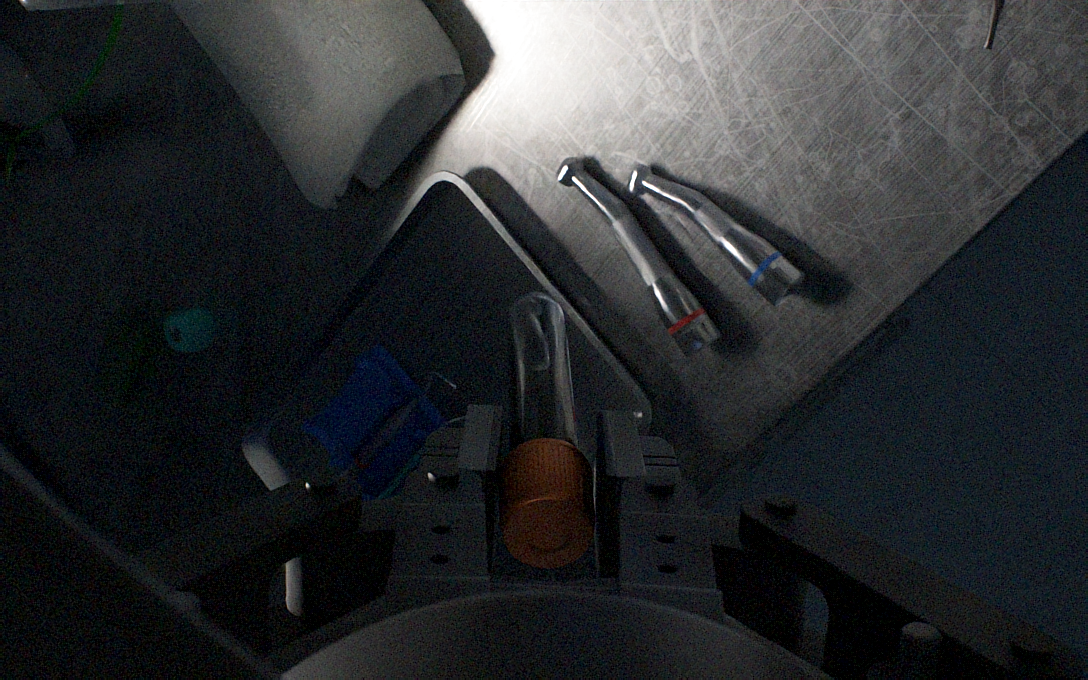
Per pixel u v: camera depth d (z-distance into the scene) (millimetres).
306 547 178
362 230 731
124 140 824
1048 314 1414
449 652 97
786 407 612
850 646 170
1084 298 1387
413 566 154
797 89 563
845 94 551
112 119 824
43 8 830
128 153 825
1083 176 1352
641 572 155
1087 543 1464
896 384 1538
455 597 141
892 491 1582
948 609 160
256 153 761
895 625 162
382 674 96
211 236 804
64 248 893
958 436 1513
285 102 678
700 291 619
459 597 141
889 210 555
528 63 636
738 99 580
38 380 958
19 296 940
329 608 188
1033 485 1480
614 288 647
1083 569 1476
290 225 762
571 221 649
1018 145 518
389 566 190
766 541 184
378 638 103
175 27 768
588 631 99
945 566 1571
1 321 963
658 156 611
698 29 580
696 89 590
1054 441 1451
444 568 154
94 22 807
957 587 167
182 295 836
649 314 640
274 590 873
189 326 809
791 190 578
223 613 165
